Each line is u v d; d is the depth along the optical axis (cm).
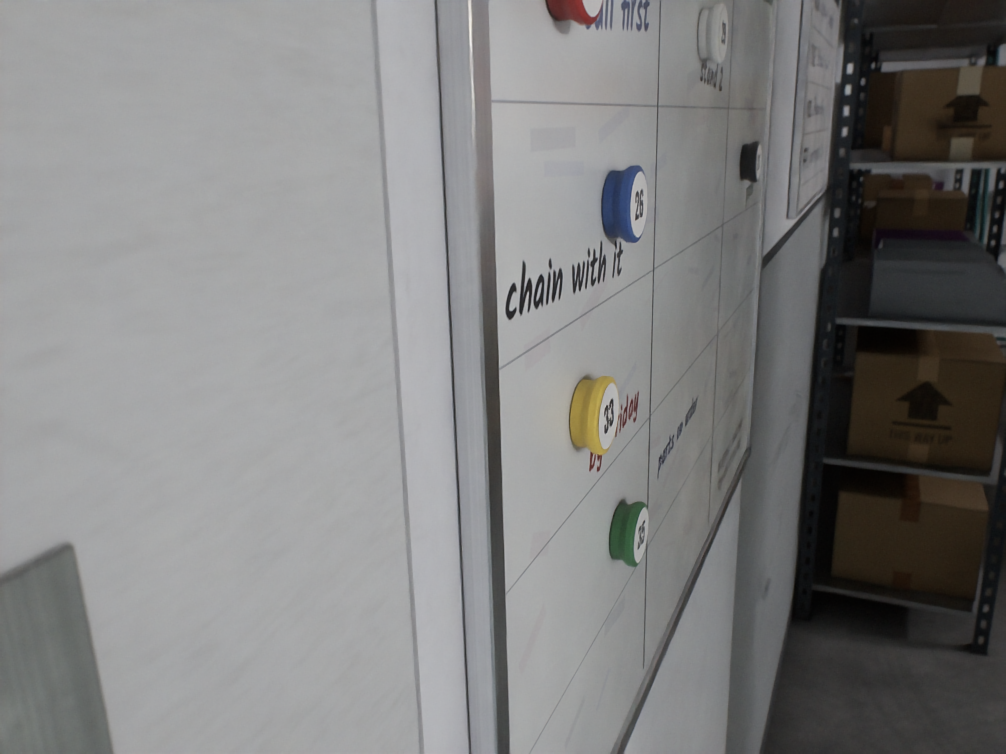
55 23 15.5
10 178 15.0
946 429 224.3
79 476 16.9
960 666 227.3
